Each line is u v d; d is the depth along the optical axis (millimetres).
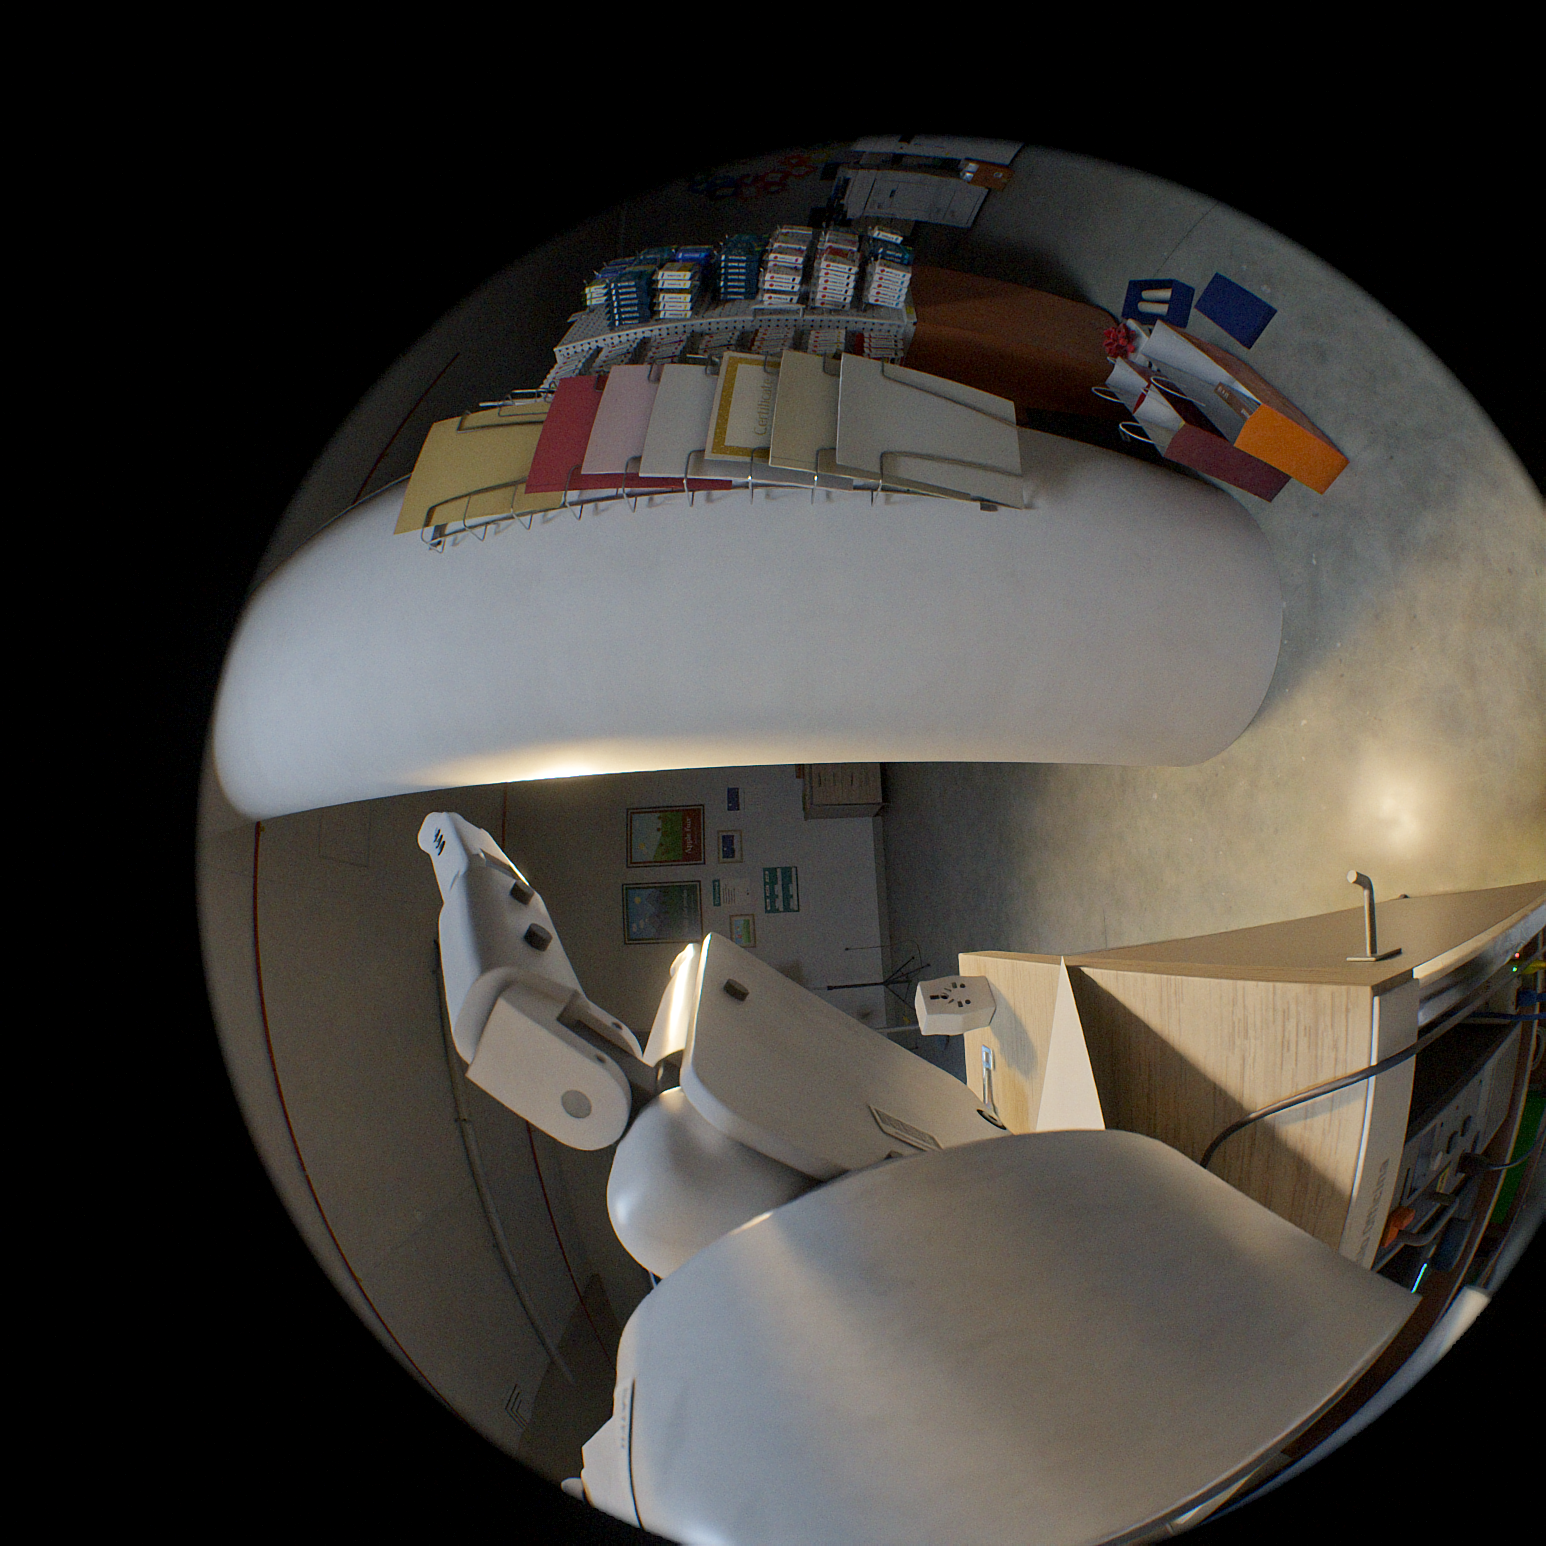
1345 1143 150
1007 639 990
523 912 70
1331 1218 146
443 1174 2704
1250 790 1277
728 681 940
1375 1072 142
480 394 2457
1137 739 1272
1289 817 1151
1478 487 408
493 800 4581
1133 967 326
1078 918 2216
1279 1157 183
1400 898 808
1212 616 1042
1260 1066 203
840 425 692
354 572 572
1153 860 1717
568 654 815
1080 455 966
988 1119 117
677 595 814
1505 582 450
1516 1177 331
